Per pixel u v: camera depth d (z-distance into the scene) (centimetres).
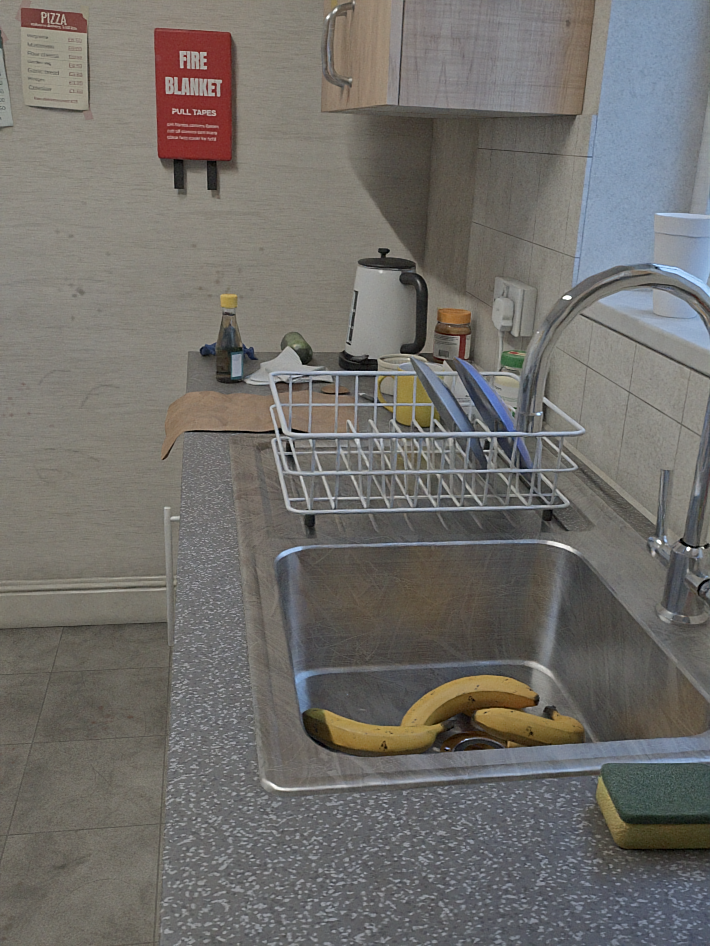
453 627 114.9
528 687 101.3
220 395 166.0
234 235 239.1
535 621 116.0
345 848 63.4
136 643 260.8
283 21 223.6
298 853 62.8
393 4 135.0
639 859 63.7
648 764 68.7
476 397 132.4
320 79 229.4
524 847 64.3
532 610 115.7
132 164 229.3
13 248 231.7
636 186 143.7
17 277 234.2
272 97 229.1
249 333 248.5
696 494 91.4
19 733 220.3
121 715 228.8
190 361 192.7
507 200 177.8
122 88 223.1
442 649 115.6
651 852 64.4
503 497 128.2
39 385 244.5
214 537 110.6
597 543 113.2
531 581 114.8
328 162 236.5
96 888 176.8
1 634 262.2
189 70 220.3
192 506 119.3
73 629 266.4
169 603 160.1
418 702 102.4
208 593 97.3
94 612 267.6
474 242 199.6
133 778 207.0
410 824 65.9
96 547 262.7
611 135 140.3
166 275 239.8
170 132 224.4
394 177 240.4
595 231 145.1
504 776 70.9
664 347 118.0
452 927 57.5
